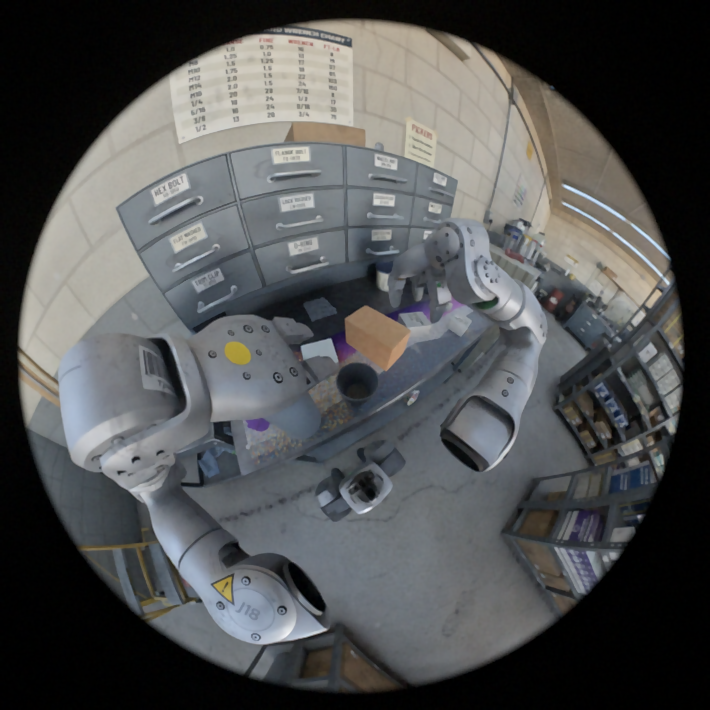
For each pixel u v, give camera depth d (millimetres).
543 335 130
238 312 557
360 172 216
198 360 59
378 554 591
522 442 922
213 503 705
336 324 534
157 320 365
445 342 479
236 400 73
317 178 199
